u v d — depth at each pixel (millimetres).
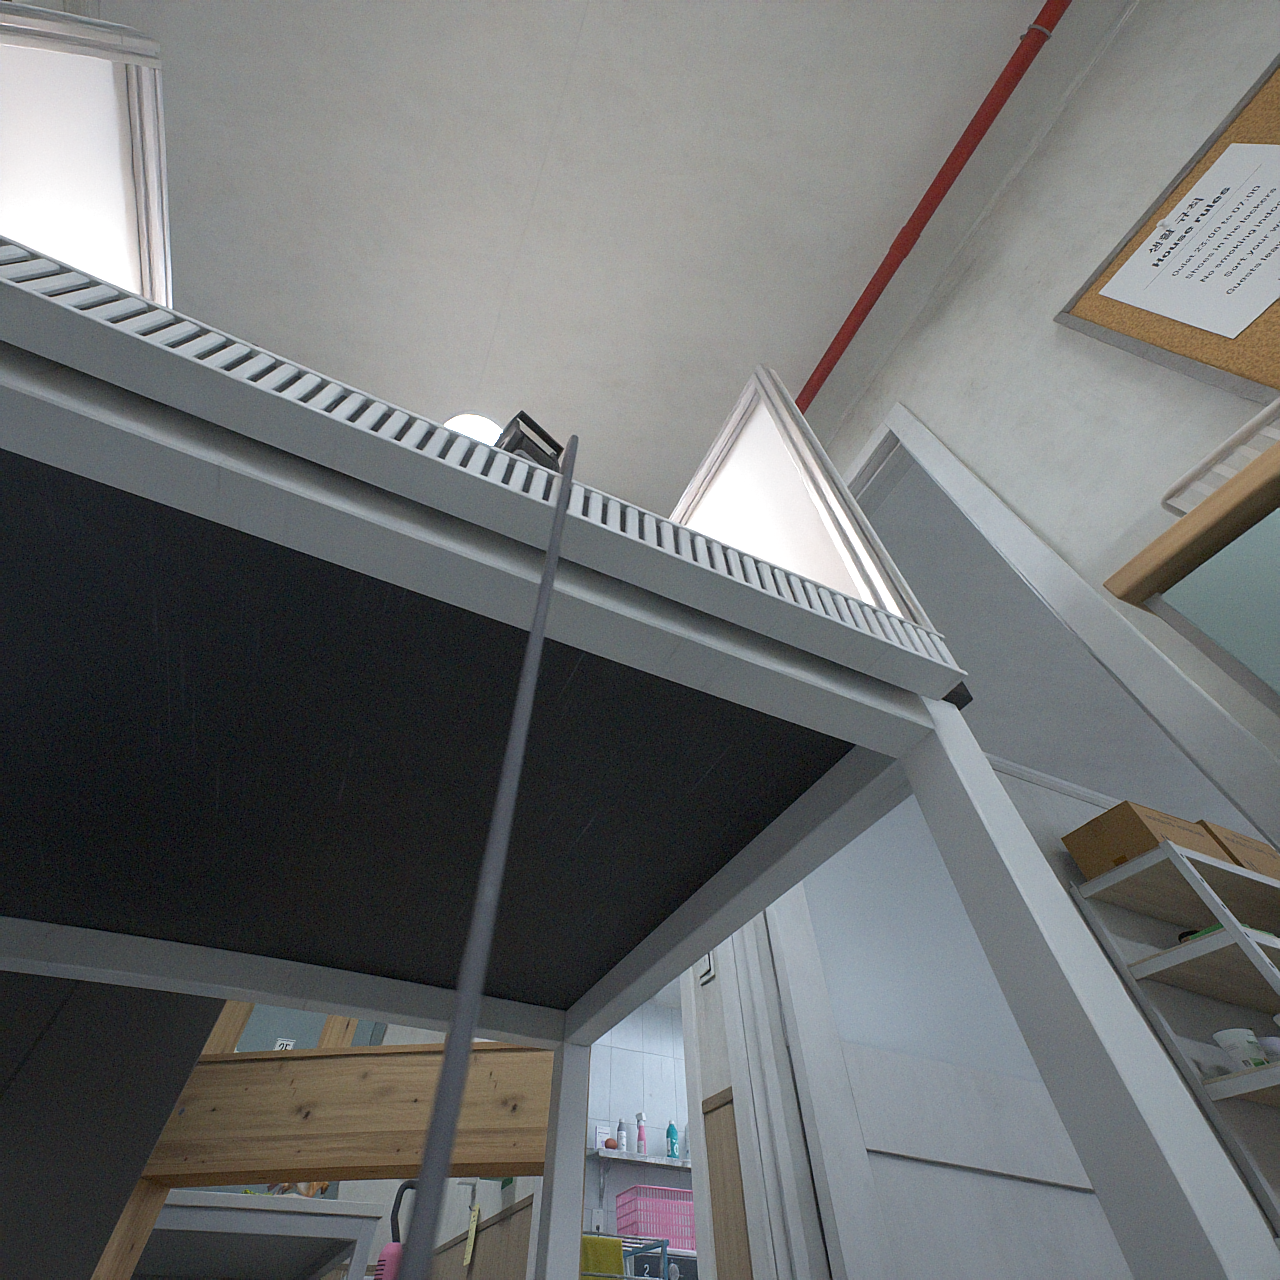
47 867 648
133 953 735
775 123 1384
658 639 384
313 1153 1171
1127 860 2166
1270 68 916
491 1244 2189
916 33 1298
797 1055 1266
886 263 1478
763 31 1296
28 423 303
